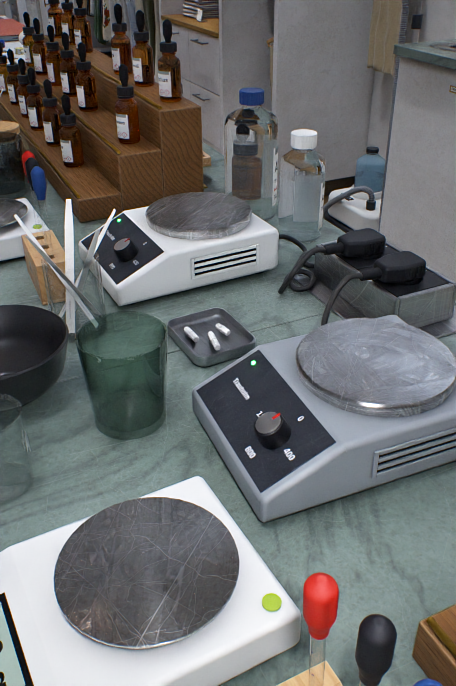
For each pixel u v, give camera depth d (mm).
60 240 943
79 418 610
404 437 506
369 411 511
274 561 475
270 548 484
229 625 392
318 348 573
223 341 714
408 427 505
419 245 2481
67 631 389
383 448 503
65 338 610
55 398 636
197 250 780
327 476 494
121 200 1006
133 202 1015
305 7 3088
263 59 3758
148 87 1096
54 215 1021
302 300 793
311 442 500
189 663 372
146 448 576
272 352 590
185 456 567
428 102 2266
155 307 781
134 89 1084
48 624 393
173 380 659
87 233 963
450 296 730
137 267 768
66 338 610
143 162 992
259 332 733
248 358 593
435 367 548
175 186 1032
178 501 458
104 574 408
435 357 560
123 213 868
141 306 783
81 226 985
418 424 508
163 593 396
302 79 3254
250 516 510
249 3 3575
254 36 3672
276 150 953
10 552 438
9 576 424
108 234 846
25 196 1091
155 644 369
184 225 800
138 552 422
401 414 512
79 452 572
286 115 3310
